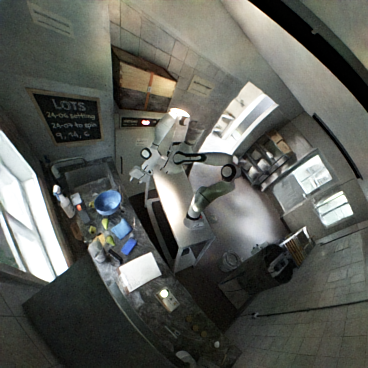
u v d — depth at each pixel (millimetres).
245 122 2902
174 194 930
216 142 2438
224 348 1123
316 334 930
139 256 722
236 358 1182
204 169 2127
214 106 785
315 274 1808
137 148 514
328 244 2699
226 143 2735
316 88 335
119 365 183
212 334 1074
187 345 900
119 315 215
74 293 115
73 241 280
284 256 1760
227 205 2488
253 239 2872
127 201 605
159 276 830
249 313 2006
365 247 1569
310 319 1109
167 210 884
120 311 219
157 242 1455
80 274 131
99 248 450
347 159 1427
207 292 1943
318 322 1022
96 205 364
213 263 2096
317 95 438
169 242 1345
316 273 1817
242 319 1967
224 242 2316
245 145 2206
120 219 581
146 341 258
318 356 764
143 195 1241
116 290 370
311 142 2050
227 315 2118
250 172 2897
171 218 913
